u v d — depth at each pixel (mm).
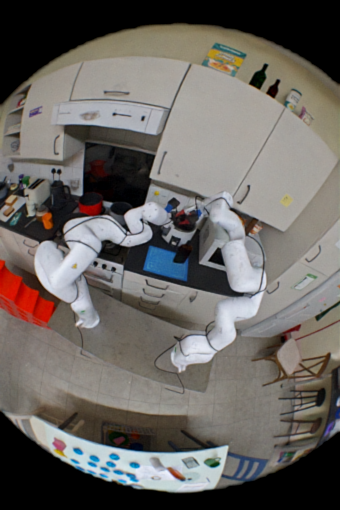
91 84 417
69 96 441
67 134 665
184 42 323
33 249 1048
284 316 1425
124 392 1189
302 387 1486
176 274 1148
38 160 986
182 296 1313
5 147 571
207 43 315
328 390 1020
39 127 543
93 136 913
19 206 979
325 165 631
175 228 1174
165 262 1181
